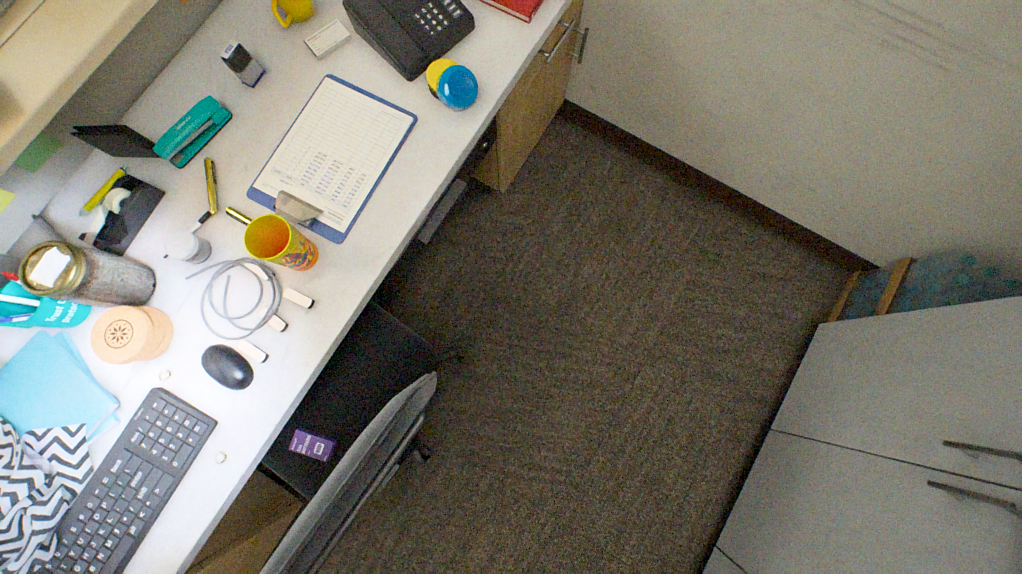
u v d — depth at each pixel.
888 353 1.119
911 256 1.376
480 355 1.546
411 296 1.588
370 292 0.857
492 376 1.532
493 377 1.531
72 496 0.769
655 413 1.506
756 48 1.049
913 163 1.090
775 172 1.377
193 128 0.858
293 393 0.804
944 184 1.094
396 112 0.906
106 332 0.767
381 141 0.895
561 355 1.545
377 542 1.428
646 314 1.573
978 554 0.714
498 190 1.549
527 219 1.645
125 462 0.760
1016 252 1.154
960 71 0.860
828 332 1.391
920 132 1.011
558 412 1.507
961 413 0.865
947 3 0.778
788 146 1.258
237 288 0.843
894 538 0.852
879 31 0.875
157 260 0.854
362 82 0.930
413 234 0.898
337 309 0.834
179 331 0.827
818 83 1.041
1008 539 0.689
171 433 0.775
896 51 0.890
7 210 0.833
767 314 1.572
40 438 0.766
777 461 1.280
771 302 1.580
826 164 1.240
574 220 1.644
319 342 0.822
